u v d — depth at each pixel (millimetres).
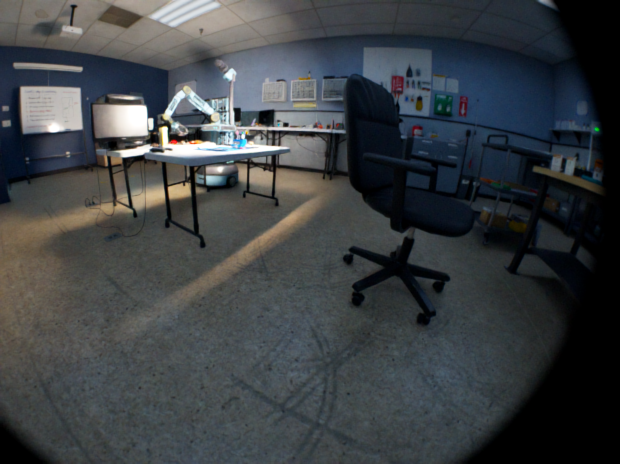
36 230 1218
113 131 1417
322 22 2746
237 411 402
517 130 1946
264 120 4040
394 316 713
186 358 560
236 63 4309
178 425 340
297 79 3755
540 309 420
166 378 478
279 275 1032
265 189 2676
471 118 2389
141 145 1832
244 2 2332
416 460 170
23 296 613
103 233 1333
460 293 755
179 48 3910
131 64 4391
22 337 426
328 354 585
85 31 2465
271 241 1382
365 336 640
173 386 456
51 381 333
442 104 2598
